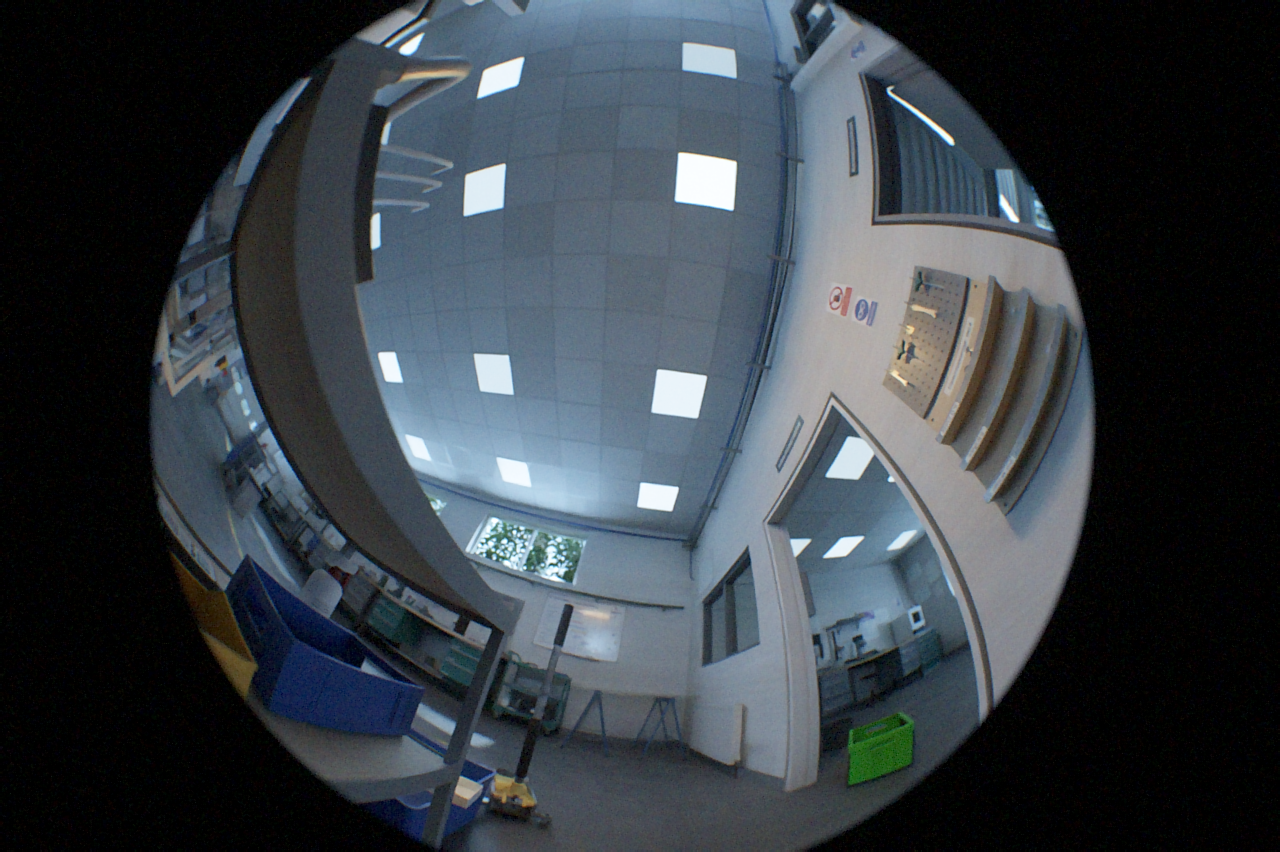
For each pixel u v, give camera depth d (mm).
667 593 3559
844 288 1104
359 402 118
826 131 717
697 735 1237
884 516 2665
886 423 818
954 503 384
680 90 1199
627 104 1384
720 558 2743
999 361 213
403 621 2042
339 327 92
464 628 2261
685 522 4326
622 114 1470
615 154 1761
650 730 1747
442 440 4235
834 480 2451
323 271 68
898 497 2440
